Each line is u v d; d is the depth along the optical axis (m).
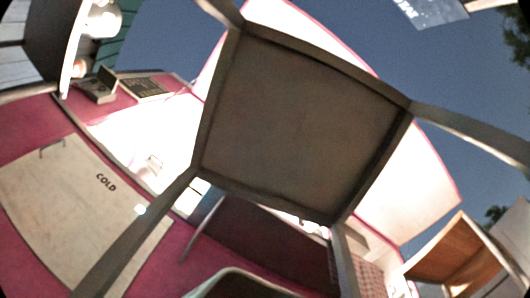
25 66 0.804
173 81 1.554
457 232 0.622
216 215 0.622
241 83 0.392
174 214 0.648
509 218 1.857
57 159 0.422
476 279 0.579
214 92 0.378
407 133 1.376
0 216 0.174
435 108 0.254
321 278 0.712
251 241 0.653
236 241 0.664
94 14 0.549
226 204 0.596
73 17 0.328
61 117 0.522
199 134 0.420
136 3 1.724
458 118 0.198
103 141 0.703
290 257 0.668
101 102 0.743
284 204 0.474
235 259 0.666
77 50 1.357
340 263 0.364
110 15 0.646
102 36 0.704
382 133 0.393
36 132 0.394
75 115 0.577
